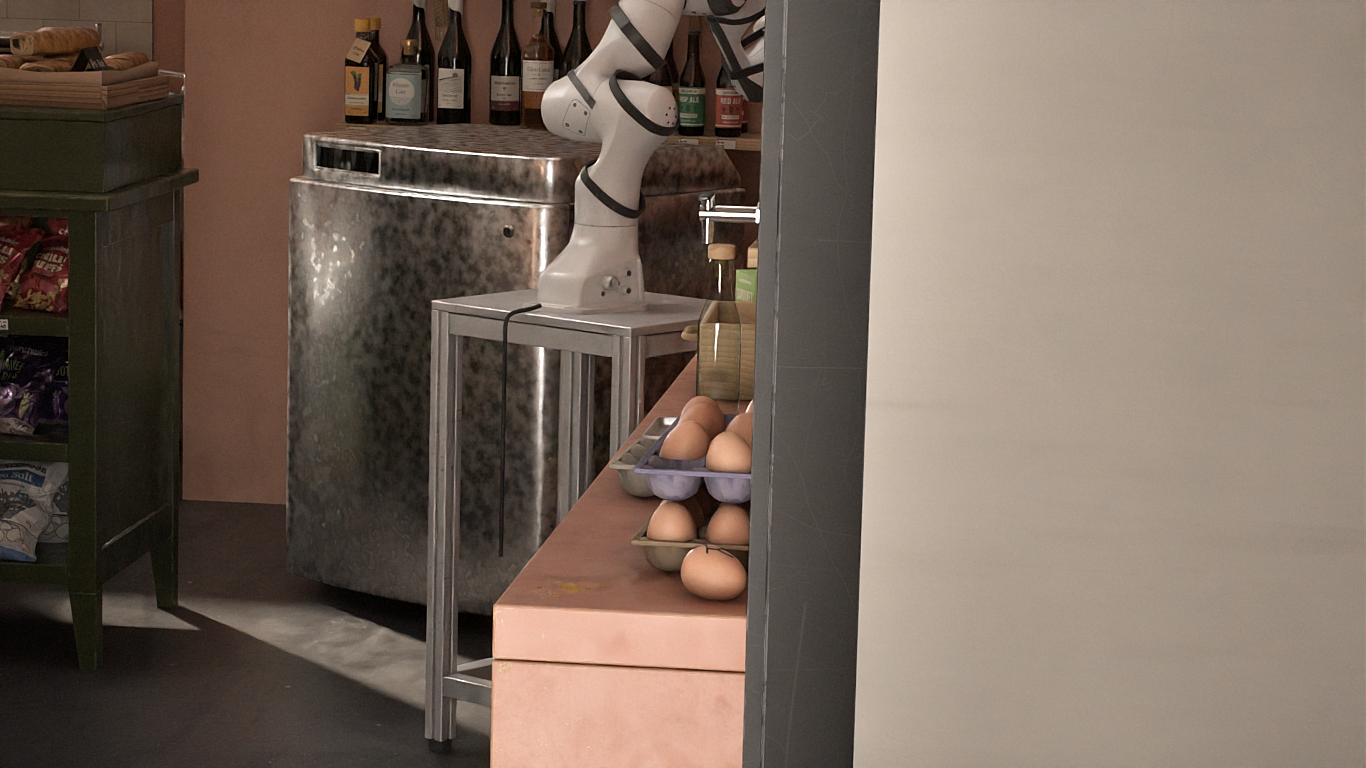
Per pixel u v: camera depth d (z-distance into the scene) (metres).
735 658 2.679
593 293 5.747
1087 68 1.511
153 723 6.091
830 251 1.578
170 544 7.009
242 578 7.345
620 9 5.830
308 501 7.154
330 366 7.059
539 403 6.750
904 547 1.552
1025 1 1.510
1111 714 1.553
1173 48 1.505
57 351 6.564
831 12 1.562
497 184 6.765
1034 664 1.553
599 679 2.694
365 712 6.212
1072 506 1.541
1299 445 1.525
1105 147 1.515
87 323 6.379
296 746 5.960
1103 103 1.512
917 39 1.518
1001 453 1.541
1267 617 1.538
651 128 5.714
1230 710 1.546
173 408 6.966
